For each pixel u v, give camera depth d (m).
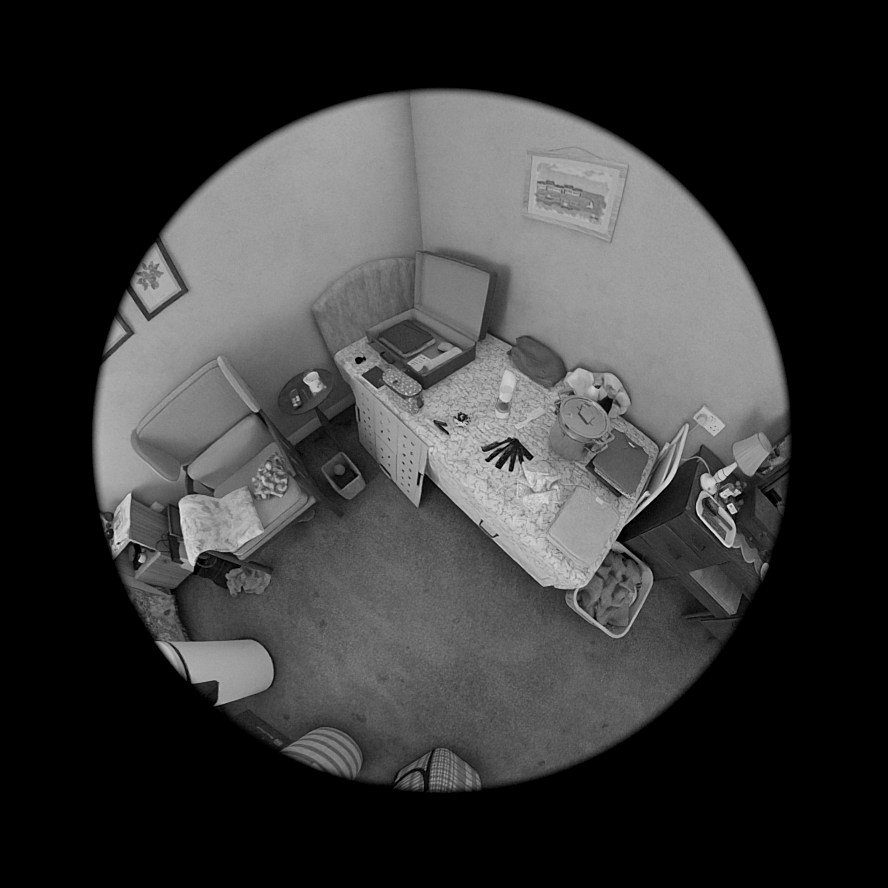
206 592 1.192
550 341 1.343
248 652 0.889
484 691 0.951
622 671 0.896
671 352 0.823
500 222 1.048
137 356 0.699
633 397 1.116
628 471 0.930
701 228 0.431
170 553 1.013
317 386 1.369
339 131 0.681
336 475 1.629
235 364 1.186
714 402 0.749
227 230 0.721
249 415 1.193
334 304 1.364
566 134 0.510
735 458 0.567
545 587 1.249
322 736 0.691
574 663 0.982
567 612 1.153
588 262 0.882
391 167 1.000
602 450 0.912
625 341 0.984
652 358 0.917
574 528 0.854
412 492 1.512
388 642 1.122
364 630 1.157
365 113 0.661
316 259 1.156
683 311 0.681
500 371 1.403
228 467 1.184
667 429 1.032
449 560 1.375
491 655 1.065
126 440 0.808
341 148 0.764
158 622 0.802
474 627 1.159
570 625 1.109
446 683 0.988
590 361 1.213
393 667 1.042
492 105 0.554
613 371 1.133
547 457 1.086
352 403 2.070
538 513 0.950
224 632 1.057
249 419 1.174
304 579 1.311
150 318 0.663
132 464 0.886
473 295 1.287
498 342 1.562
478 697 0.933
